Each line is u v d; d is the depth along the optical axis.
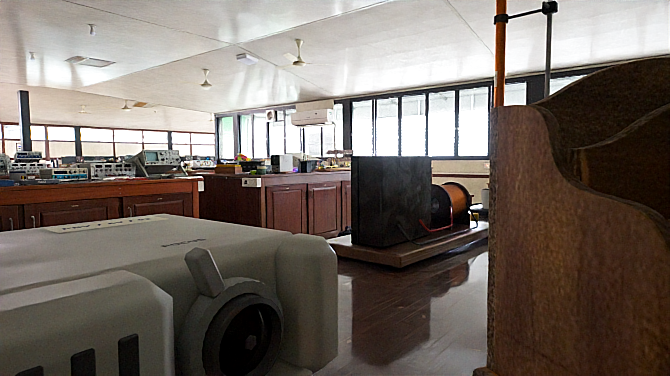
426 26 5.726
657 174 0.231
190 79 9.355
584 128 0.277
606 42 5.626
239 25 6.098
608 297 0.189
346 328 0.366
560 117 0.271
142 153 3.662
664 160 0.232
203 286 0.211
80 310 0.158
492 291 0.267
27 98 11.220
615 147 0.221
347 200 5.417
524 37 5.729
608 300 0.189
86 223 0.341
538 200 0.227
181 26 6.132
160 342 0.175
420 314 0.398
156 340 0.174
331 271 0.262
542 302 0.227
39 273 0.191
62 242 0.262
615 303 0.186
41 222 2.821
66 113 13.426
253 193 4.363
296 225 4.697
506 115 0.249
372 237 0.587
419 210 0.648
